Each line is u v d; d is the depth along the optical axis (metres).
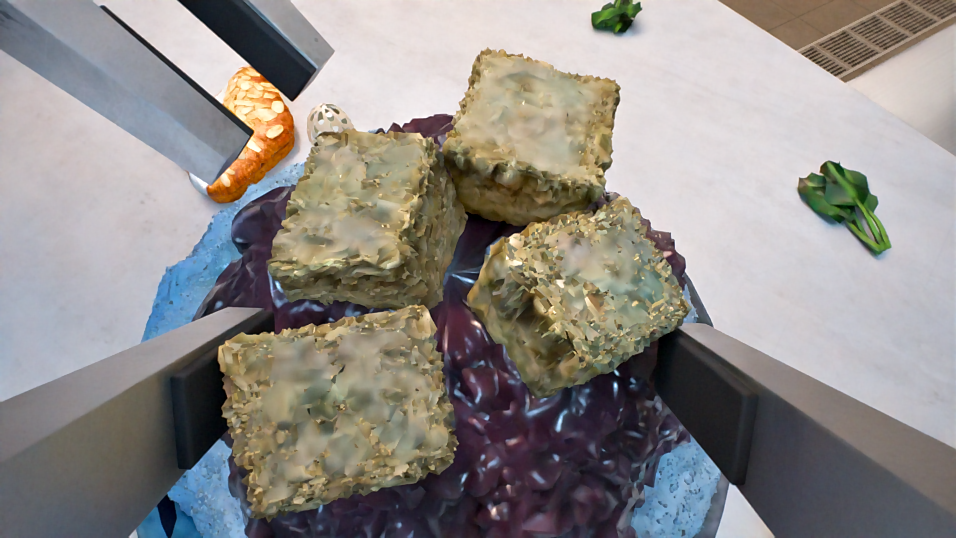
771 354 0.397
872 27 2.079
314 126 0.496
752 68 0.573
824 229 0.457
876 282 0.428
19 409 0.052
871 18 2.111
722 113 0.536
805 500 0.058
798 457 0.060
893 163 0.496
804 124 0.526
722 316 0.415
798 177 0.489
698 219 0.466
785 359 0.395
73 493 0.050
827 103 0.541
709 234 0.457
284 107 0.520
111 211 0.488
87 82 0.090
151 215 0.484
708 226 0.461
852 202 0.451
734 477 0.070
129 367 0.065
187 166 0.103
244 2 0.105
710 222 0.464
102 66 0.085
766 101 0.545
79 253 0.463
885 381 0.383
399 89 0.567
